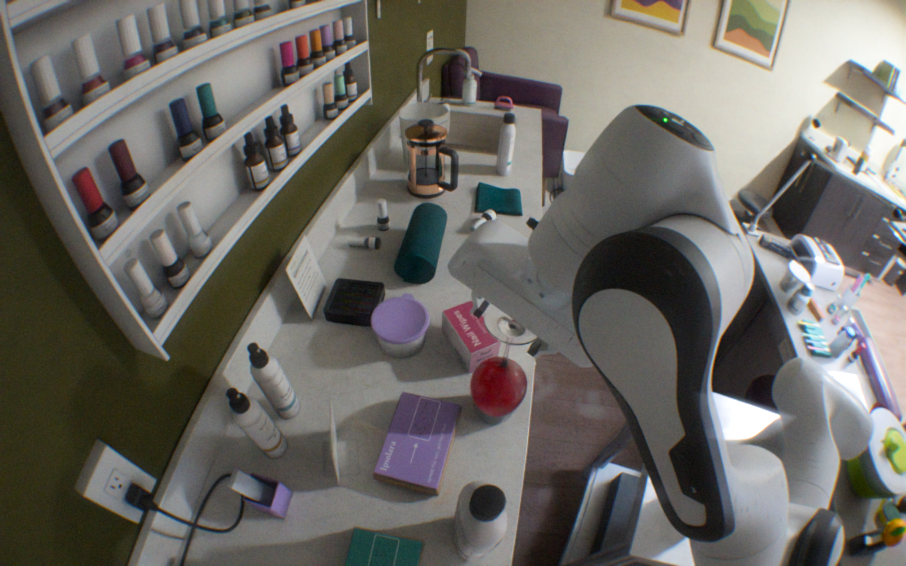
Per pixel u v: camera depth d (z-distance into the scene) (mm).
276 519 512
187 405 521
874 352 806
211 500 517
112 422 364
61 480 269
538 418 1603
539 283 402
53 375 274
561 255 332
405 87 1365
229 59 461
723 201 236
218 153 432
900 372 1602
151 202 338
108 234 304
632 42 2163
